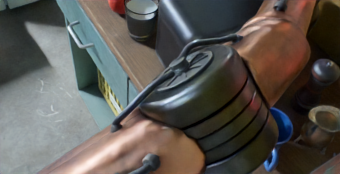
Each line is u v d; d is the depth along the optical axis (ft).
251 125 0.960
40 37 6.398
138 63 2.910
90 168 0.932
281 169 2.500
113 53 3.054
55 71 6.010
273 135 1.014
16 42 6.279
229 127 0.933
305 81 2.976
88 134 5.411
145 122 0.966
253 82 1.025
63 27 6.587
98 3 3.259
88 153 0.980
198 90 0.898
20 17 6.623
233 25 2.443
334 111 2.464
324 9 3.043
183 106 0.906
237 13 2.515
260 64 1.049
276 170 2.492
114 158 0.929
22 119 5.445
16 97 5.652
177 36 2.480
